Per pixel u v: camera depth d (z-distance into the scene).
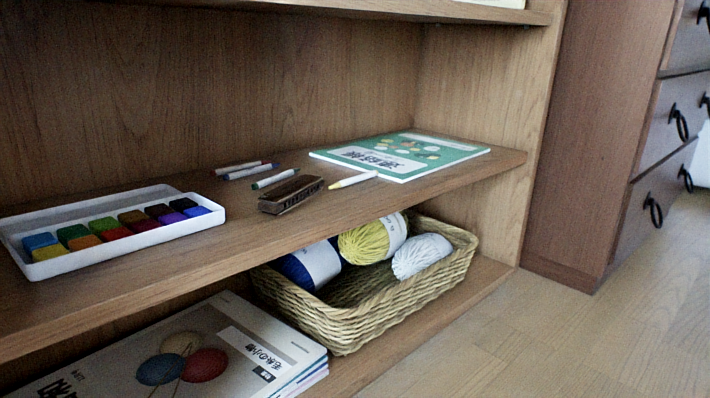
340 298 0.702
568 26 0.782
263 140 0.668
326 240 0.690
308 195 0.509
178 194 0.501
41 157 0.473
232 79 0.605
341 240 0.647
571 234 0.862
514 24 0.705
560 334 0.758
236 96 0.616
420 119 0.909
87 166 0.507
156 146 0.557
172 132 0.566
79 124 0.490
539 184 0.884
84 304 0.308
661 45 0.694
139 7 0.500
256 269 0.658
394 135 0.820
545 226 0.895
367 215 0.495
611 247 0.827
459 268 0.728
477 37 0.781
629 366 0.690
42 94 0.459
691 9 0.724
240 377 0.515
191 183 0.549
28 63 0.444
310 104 0.713
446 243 0.735
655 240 1.130
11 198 0.464
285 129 0.692
